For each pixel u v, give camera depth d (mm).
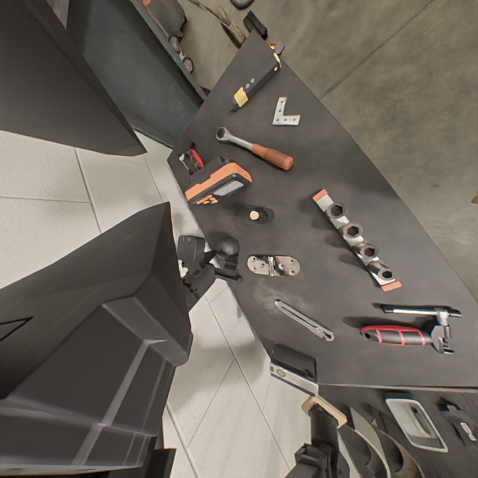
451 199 744
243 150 341
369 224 238
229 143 358
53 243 231
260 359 488
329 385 481
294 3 984
